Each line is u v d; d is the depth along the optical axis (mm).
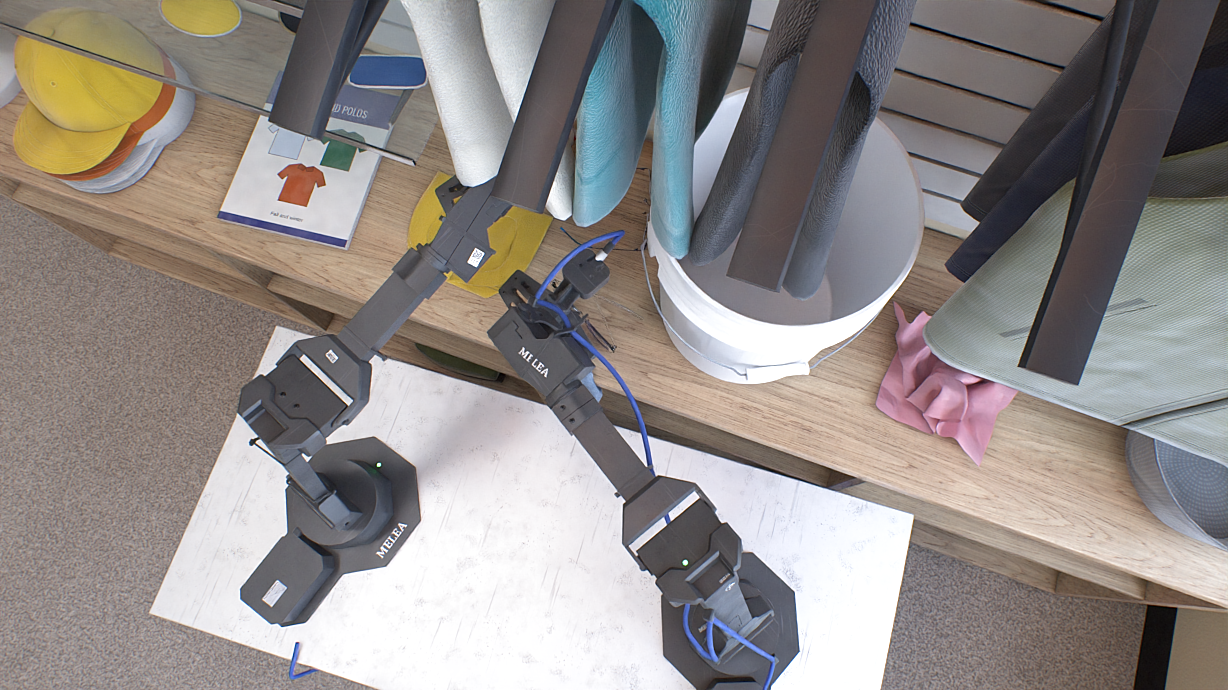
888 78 359
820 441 1144
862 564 1192
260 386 830
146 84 1186
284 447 808
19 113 1297
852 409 1157
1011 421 1152
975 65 845
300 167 1255
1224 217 513
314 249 1229
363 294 1208
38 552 1817
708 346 1015
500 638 1164
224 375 1932
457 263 857
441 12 439
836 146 409
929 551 1813
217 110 1298
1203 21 288
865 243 1036
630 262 1222
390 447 1243
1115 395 838
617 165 563
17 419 1902
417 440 1246
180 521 1835
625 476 833
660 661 1155
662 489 823
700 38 420
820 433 1148
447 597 1180
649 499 820
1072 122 637
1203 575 1092
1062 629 1766
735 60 638
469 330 1192
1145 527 1110
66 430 1895
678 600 773
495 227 1237
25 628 1771
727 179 482
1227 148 517
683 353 1165
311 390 842
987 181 893
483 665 1154
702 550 796
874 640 1163
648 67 578
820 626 1168
